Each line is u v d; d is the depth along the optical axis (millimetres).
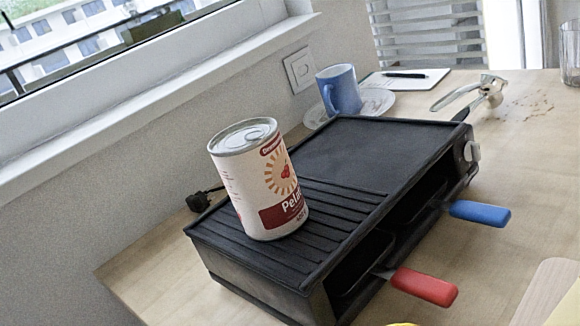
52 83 730
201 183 839
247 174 413
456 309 424
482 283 440
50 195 660
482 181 584
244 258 436
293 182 445
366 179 501
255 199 427
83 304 717
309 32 933
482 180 586
